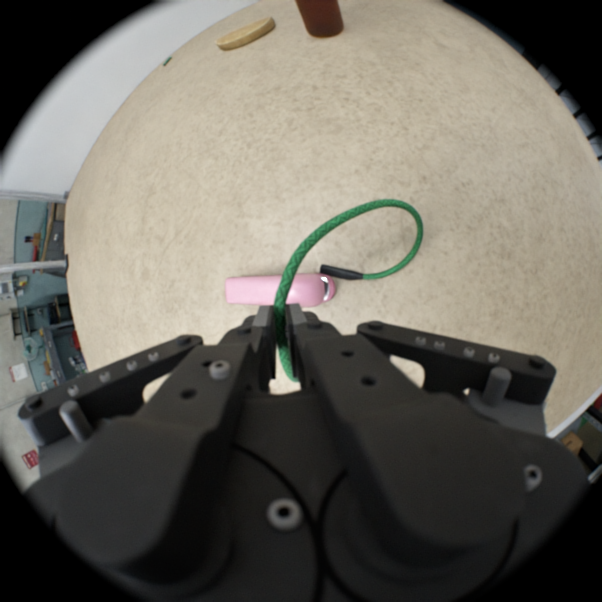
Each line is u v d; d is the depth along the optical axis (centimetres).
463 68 11.5
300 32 16.3
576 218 10.9
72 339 199.3
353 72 16.9
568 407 13.7
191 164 25.2
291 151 21.3
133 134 29.0
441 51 11.4
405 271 20.3
